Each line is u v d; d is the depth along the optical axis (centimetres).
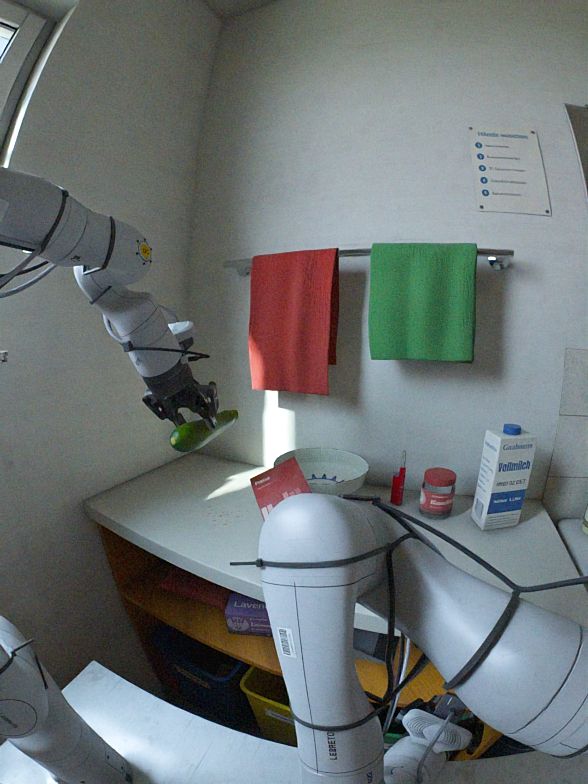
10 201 16.9
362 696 15.3
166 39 58.7
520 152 54.0
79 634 51.4
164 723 26.4
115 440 70.3
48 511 51.3
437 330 60.3
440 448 70.7
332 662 15.9
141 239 33.9
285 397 83.8
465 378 67.0
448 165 61.5
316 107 70.5
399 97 62.3
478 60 51.9
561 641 11.1
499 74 51.0
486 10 45.5
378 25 58.9
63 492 55.5
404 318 62.6
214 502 66.9
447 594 18.9
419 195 65.3
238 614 55.8
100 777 11.3
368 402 75.9
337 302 70.4
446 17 51.0
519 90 50.1
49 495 52.1
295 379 73.1
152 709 28.4
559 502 59.7
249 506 66.2
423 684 41.8
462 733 19.0
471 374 66.4
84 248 26.5
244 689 56.3
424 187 64.6
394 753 19.6
